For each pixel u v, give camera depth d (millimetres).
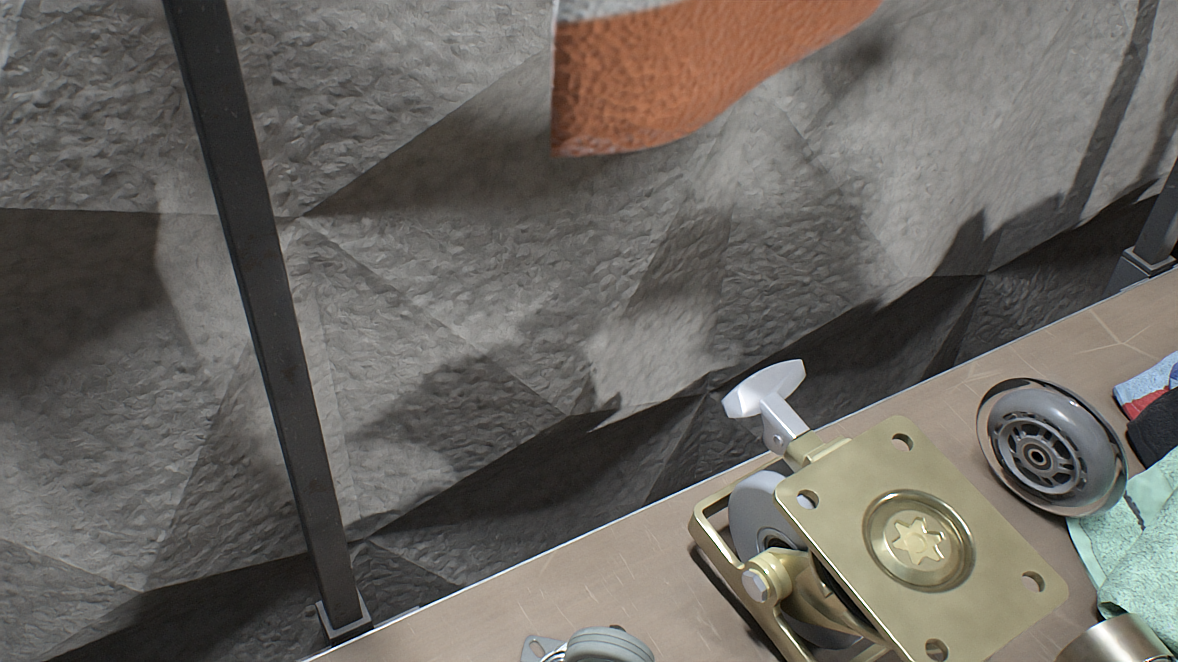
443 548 848
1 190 478
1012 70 794
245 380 638
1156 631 648
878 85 743
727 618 687
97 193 509
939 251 875
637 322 760
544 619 691
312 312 645
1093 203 954
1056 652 664
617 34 260
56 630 682
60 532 629
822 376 952
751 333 858
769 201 768
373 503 781
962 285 977
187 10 395
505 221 661
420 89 563
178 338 602
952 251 895
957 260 914
